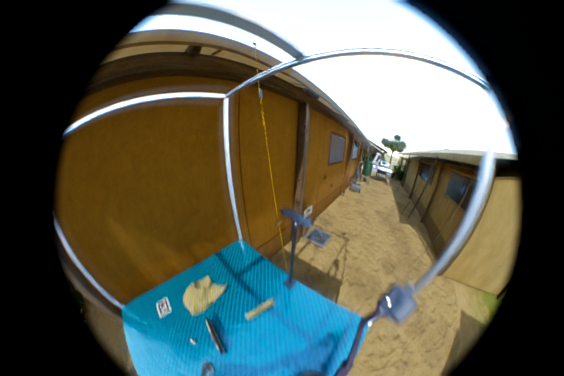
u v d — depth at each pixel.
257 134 0.958
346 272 1.539
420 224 2.470
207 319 0.381
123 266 0.331
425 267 1.304
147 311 0.285
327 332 0.397
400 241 1.991
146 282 0.475
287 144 1.301
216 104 0.605
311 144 1.661
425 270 1.253
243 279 0.656
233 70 0.480
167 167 0.523
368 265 1.602
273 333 0.400
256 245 1.423
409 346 0.421
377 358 0.470
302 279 1.476
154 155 0.437
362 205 3.398
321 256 1.823
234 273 0.684
